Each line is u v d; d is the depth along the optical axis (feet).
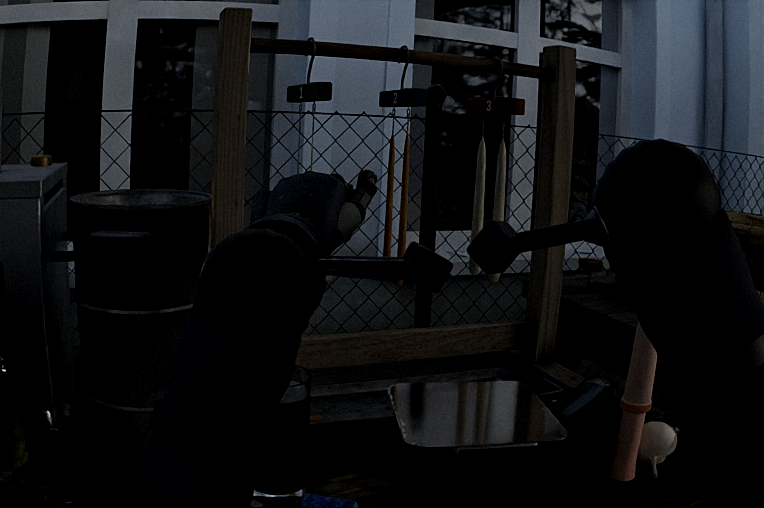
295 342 1.279
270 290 1.224
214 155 2.671
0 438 1.469
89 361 2.073
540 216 3.318
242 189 2.679
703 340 0.985
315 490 2.217
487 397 2.368
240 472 1.192
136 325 2.009
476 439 2.024
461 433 2.068
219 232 2.676
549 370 3.281
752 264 4.163
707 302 0.980
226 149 2.624
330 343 3.041
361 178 1.954
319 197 1.711
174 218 2.014
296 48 2.689
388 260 1.413
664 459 2.376
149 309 2.015
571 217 1.801
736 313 0.973
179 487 1.141
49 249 2.191
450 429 2.097
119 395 2.048
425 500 2.182
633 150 1.089
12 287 1.960
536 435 2.050
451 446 1.974
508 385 2.486
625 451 2.275
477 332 3.315
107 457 2.121
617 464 2.297
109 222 1.939
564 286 4.037
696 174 1.021
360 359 3.110
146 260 1.983
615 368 3.512
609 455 2.504
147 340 2.030
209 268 1.256
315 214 1.655
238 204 2.684
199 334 1.221
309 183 1.761
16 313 1.978
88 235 1.969
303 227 1.471
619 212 1.067
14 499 1.497
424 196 4.732
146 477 1.168
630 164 1.065
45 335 2.030
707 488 1.014
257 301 1.216
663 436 2.303
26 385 2.027
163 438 1.186
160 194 2.405
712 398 0.977
